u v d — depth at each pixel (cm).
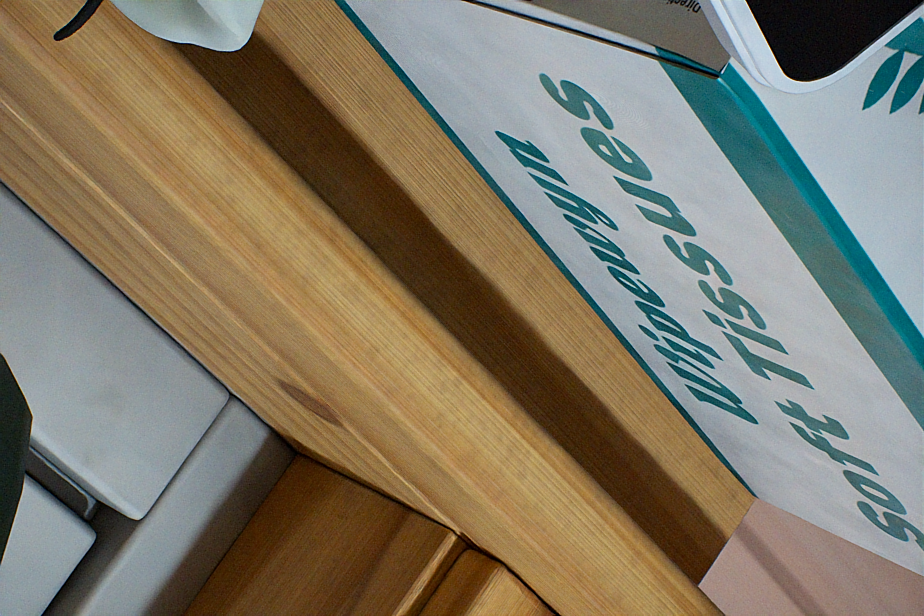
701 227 51.8
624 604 67.3
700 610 69.2
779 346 55.5
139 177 55.0
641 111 48.2
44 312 67.3
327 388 62.8
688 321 58.0
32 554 70.1
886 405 54.5
